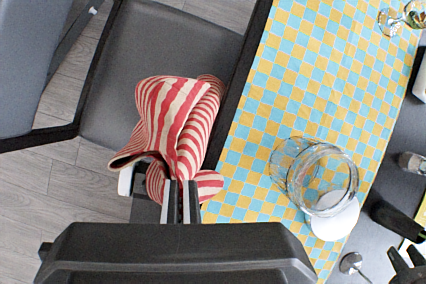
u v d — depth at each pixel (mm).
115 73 662
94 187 1174
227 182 462
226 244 102
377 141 490
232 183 464
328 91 454
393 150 502
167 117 271
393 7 437
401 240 559
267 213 486
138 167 989
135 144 370
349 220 487
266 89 438
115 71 661
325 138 472
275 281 90
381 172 508
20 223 1153
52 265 86
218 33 680
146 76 678
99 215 1204
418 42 460
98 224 105
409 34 454
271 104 444
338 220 483
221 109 437
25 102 440
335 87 454
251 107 441
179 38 667
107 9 1021
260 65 428
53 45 457
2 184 1102
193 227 109
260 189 474
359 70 454
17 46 365
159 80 330
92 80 675
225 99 434
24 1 334
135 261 91
